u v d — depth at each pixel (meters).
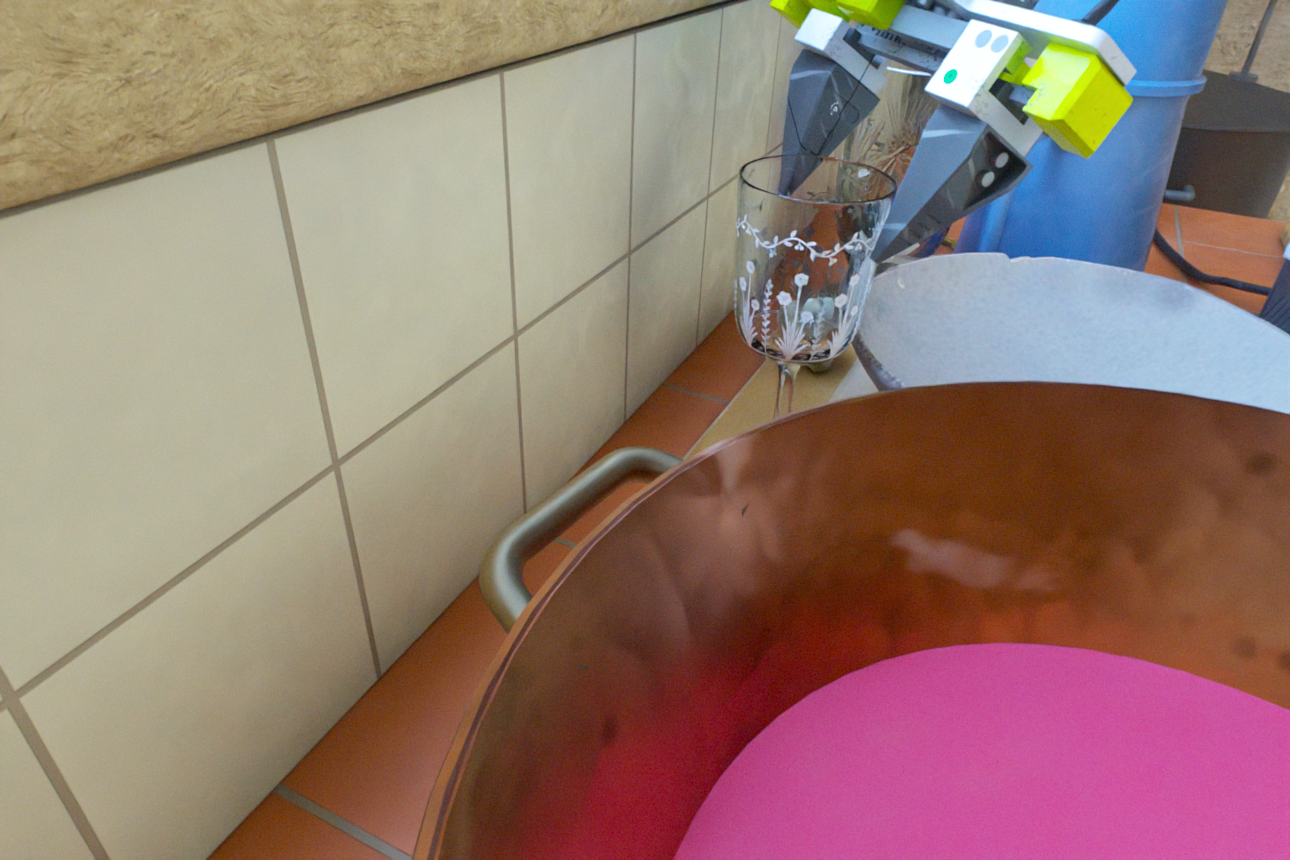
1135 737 0.269
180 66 0.170
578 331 0.387
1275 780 0.257
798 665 0.272
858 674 0.285
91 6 0.152
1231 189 0.967
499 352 0.330
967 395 0.277
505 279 0.320
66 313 0.174
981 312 0.497
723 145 0.489
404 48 0.225
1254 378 0.422
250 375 0.222
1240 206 0.985
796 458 0.258
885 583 0.284
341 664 0.293
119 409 0.191
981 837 0.239
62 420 0.180
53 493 0.182
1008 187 0.317
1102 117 0.284
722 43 0.447
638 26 0.368
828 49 0.358
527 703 0.177
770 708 0.266
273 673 0.262
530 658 0.180
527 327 0.345
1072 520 0.289
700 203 0.482
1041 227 0.546
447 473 0.321
